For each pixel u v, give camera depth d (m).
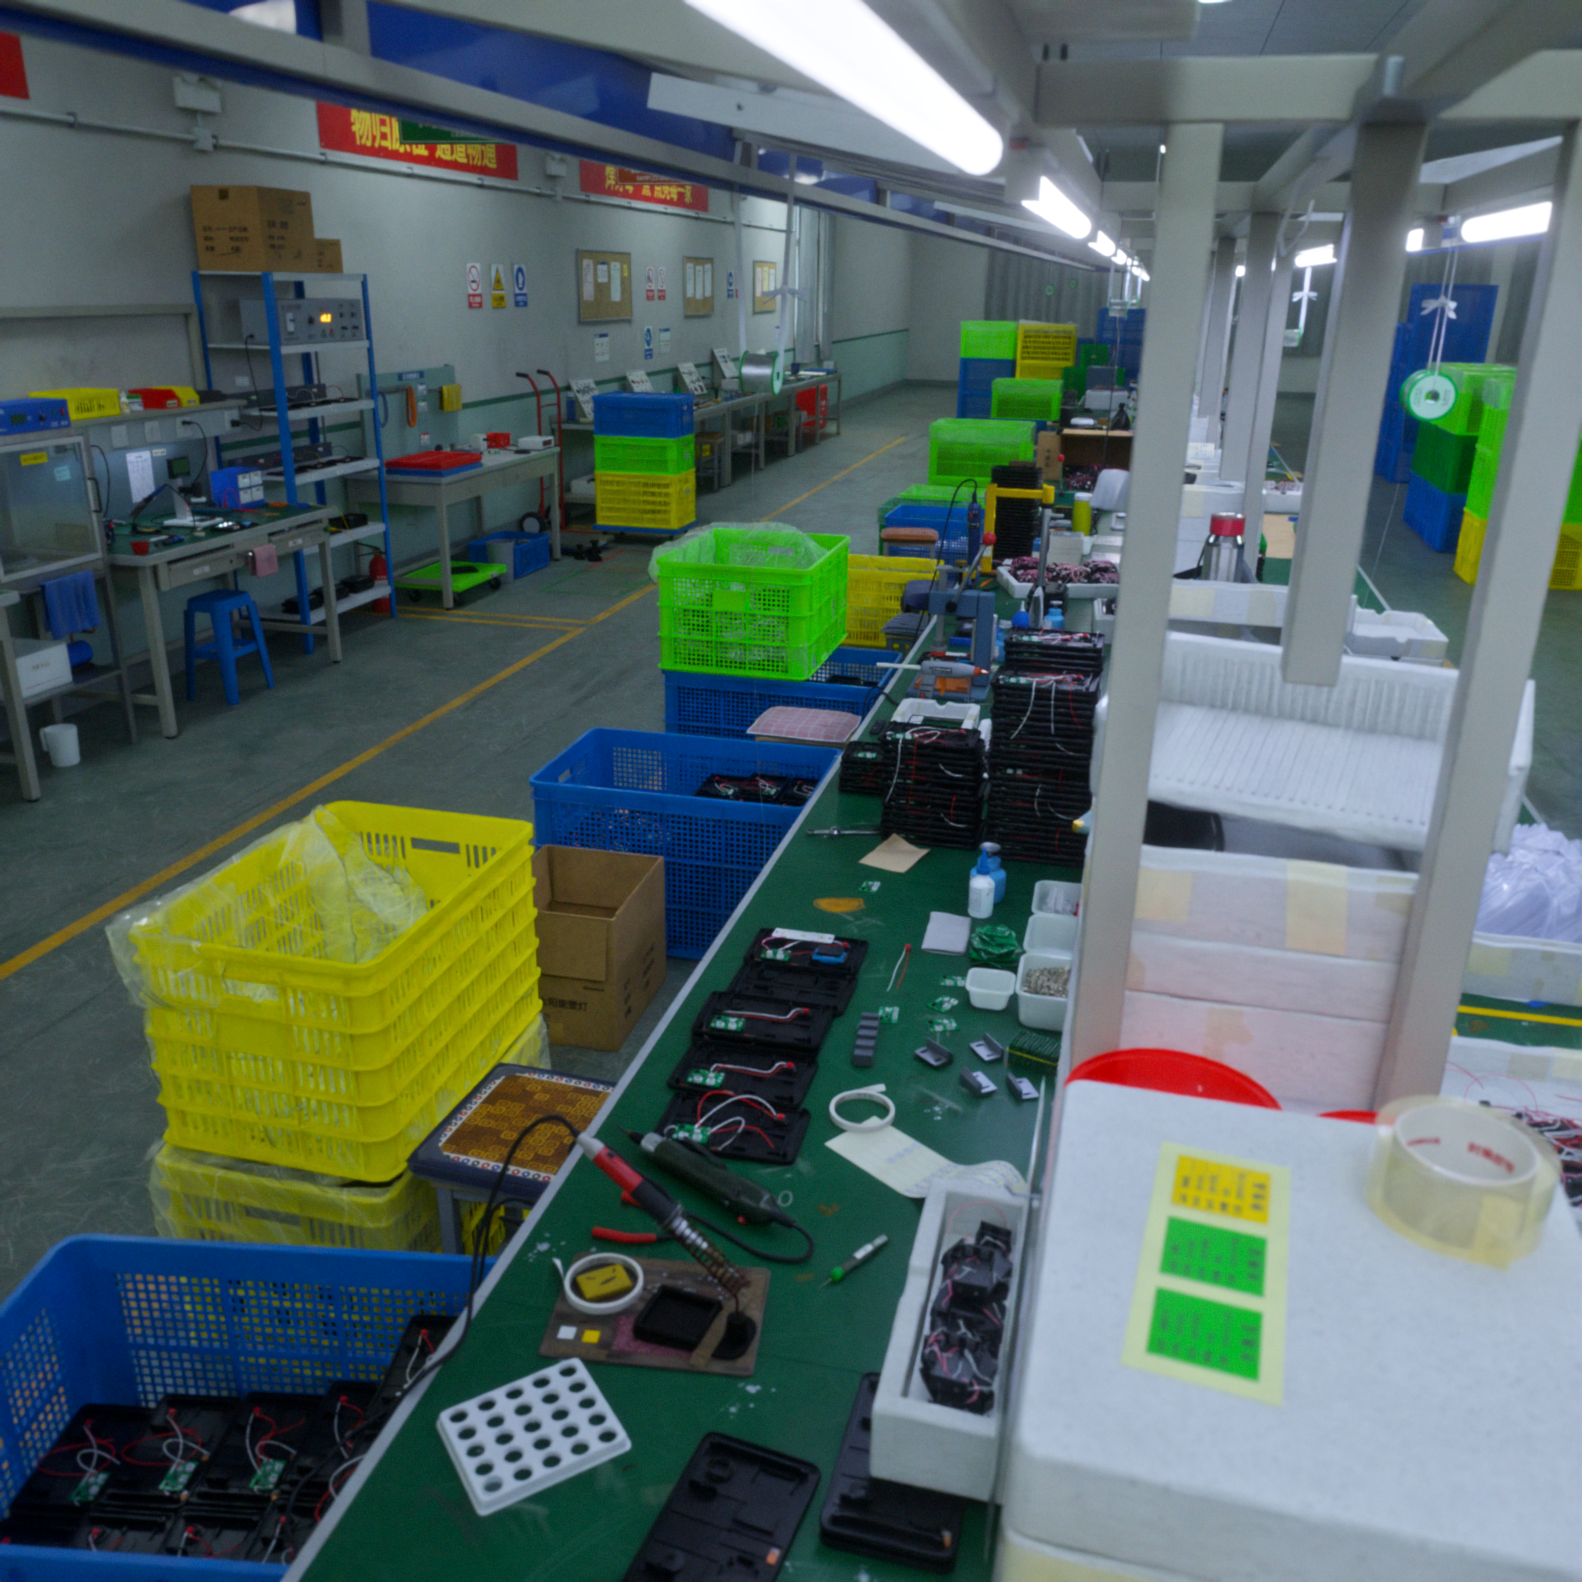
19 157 5.228
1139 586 1.042
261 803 4.846
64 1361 1.931
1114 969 1.154
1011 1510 0.684
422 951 2.204
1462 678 1.027
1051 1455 0.663
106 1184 2.816
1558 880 2.135
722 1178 1.604
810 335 17.053
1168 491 1.013
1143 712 1.074
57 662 5.049
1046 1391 0.701
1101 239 2.370
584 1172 1.670
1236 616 2.329
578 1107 2.257
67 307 5.470
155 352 6.048
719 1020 1.972
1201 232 0.950
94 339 5.692
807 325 16.857
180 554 5.374
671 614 4.677
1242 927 1.172
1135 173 17.556
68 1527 1.778
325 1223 2.207
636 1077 1.870
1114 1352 0.727
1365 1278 0.785
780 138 1.908
